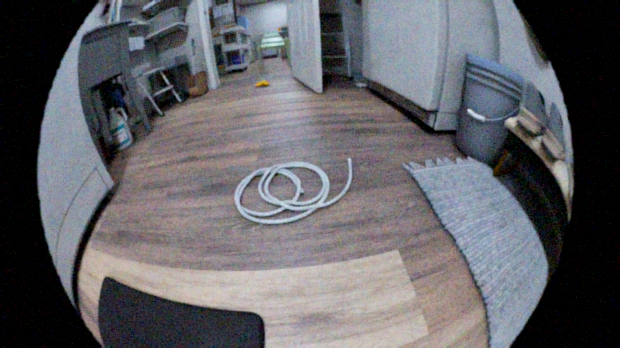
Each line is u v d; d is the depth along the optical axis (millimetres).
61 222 173
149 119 1348
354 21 1600
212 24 2789
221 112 1106
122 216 421
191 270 312
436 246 319
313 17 914
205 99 1527
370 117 867
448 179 470
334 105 1028
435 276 269
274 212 426
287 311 257
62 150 210
